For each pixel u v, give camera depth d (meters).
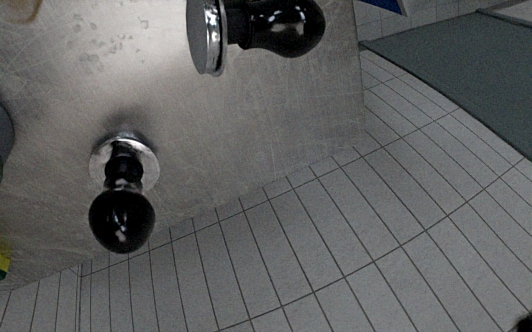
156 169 0.253
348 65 0.262
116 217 0.177
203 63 0.171
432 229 0.557
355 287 0.526
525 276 0.410
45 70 0.177
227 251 0.667
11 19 0.147
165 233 0.753
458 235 0.524
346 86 0.276
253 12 0.169
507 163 0.595
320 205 0.690
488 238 0.491
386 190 0.665
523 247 0.446
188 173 0.280
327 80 0.266
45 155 0.216
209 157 0.277
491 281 0.430
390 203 0.637
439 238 0.537
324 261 0.586
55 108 0.197
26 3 0.145
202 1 0.146
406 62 1.018
